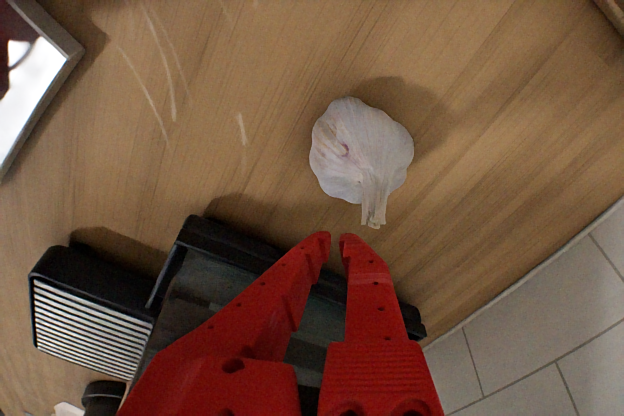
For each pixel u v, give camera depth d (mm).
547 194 229
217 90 186
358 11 160
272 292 97
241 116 196
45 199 237
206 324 88
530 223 246
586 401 200
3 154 189
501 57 171
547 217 242
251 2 157
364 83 182
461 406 293
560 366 228
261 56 174
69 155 213
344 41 169
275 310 92
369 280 95
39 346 298
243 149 210
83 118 196
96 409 429
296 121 197
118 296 247
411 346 61
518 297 287
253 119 197
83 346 288
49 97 175
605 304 216
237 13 160
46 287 231
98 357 301
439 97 187
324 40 169
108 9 157
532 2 153
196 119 197
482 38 165
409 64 175
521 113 191
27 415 647
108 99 188
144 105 191
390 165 162
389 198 233
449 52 171
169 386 66
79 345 287
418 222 247
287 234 256
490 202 234
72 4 154
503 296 298
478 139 203
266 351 86
